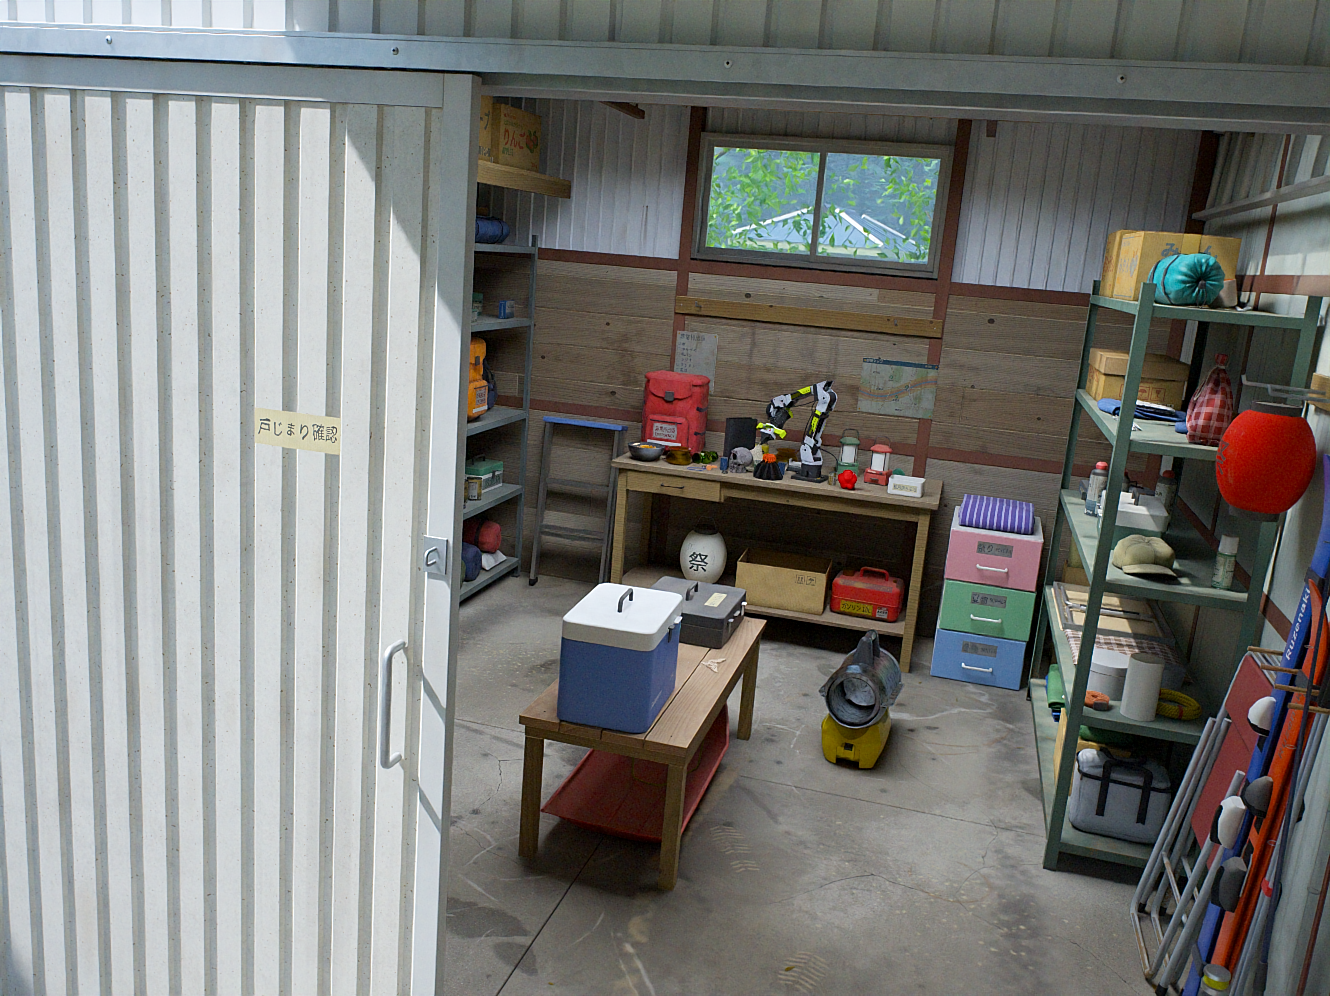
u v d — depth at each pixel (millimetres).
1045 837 3691
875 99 1534
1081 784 3516
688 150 5462
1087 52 1455
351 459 1805
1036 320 5179
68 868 2153
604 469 5899
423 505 1794
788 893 3244
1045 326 5173
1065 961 3027
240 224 1781
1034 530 5019
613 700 3127
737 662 3748
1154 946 3129
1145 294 3105
